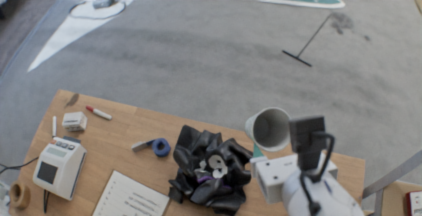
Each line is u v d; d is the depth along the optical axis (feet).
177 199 2.353
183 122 2.816
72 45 7.435
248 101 6.240
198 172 2.398
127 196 2.424
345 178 2.507
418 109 6.173
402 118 6.031
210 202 2.341
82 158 2.539
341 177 2.514
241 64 6.769
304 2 8.040
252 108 6.151
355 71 6.725
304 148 0.999
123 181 2.495
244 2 8.080
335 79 6.572
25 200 2.248
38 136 2.742
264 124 1.871
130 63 6.875
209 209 2.393
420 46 7.488
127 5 8.265
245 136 2.736
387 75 6.708
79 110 2.909
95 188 2.462
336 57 6.948
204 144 2.583
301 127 0.990
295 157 1.306
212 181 2.300
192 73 6.645
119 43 7.292
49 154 2.276
